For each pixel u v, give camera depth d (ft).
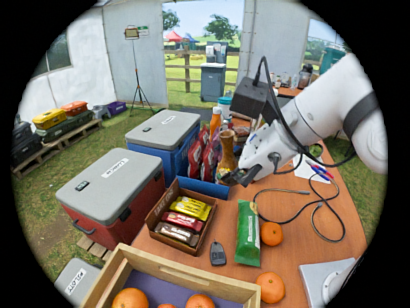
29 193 5.003
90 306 0.823
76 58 8.705
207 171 1.938
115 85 12.113
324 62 6.530
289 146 0.797
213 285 1.000
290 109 0.742
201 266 1.373
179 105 12.699
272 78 8.115
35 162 6.490
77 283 2.283
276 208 1.889
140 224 2.792
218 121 2.693
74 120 7.881
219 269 1.353
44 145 6.775
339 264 1.268
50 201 4.817
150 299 1.123
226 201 1.967
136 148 3.645
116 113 11.068
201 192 2.019
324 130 0.669
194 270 0.984
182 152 2.039
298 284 1.225
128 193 2.346
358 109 0.490
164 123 4.134
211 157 1.966
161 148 3.398
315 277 1.208
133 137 3.522
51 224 4.151
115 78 11.767
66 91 8.742
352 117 0.516
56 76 7.890
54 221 4.242
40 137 6.914
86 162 6.569
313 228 1.659
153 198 3.039
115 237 2.259
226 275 1.313
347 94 0.530
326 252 1.433
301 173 2.413
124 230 2.368
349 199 1.978
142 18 8.820
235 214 1.819
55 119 6.984
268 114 0.811
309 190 2.125
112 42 10.214
